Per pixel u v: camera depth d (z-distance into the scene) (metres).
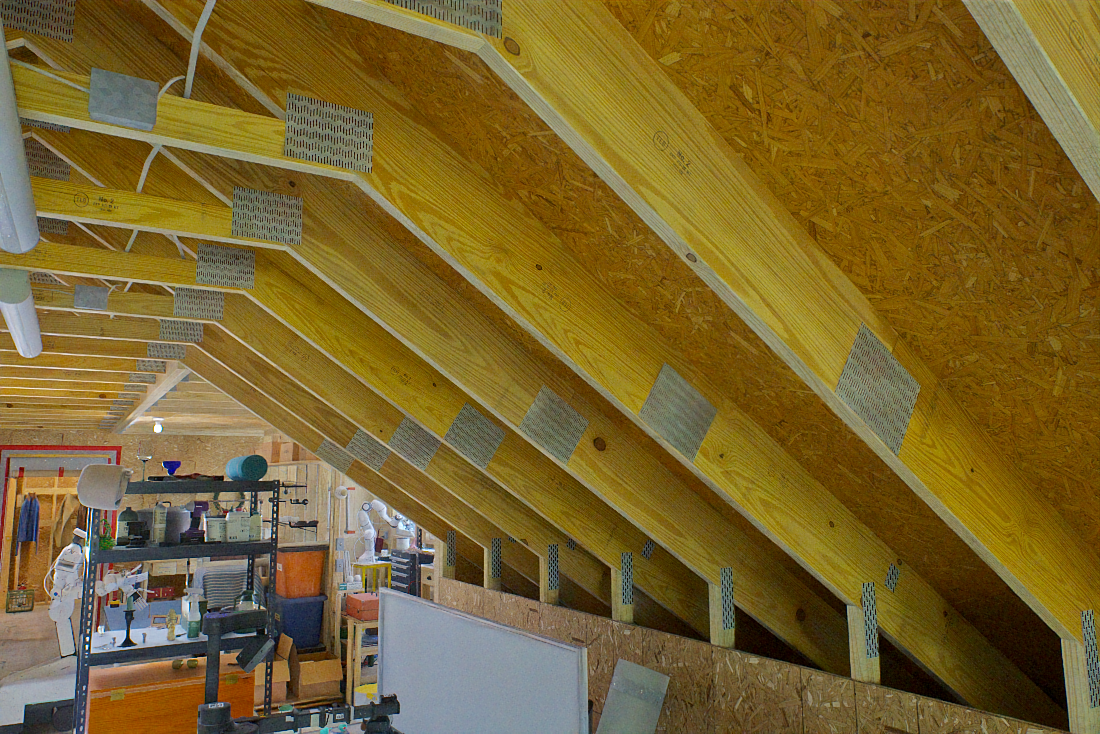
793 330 1.453
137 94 1.430
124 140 2.561
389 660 3.510
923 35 1.094
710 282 1.391
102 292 2.972
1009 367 1.552
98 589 5.974
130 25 2.046
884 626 2.412
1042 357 1.487
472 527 4.367
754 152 1.414
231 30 1.578
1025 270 1.340
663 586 3.501
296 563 6.672
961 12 1.044
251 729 2.330
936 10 1.058
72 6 1.978
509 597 4.124
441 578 4.861
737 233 1.406
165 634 4.329
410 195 1.742
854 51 1.163
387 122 1.735
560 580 4.625
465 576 5.002
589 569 4.023
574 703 2.312
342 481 6.877
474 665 2.843
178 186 2.631
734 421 2.183
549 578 3.890
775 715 2.576
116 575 6.085
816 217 1.472
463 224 1.805
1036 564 1.794
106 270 2.485
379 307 2.313
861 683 2.313
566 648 2.339
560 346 1.905
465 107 1.702
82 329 3.485
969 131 1.179
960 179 1.255
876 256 1.480
